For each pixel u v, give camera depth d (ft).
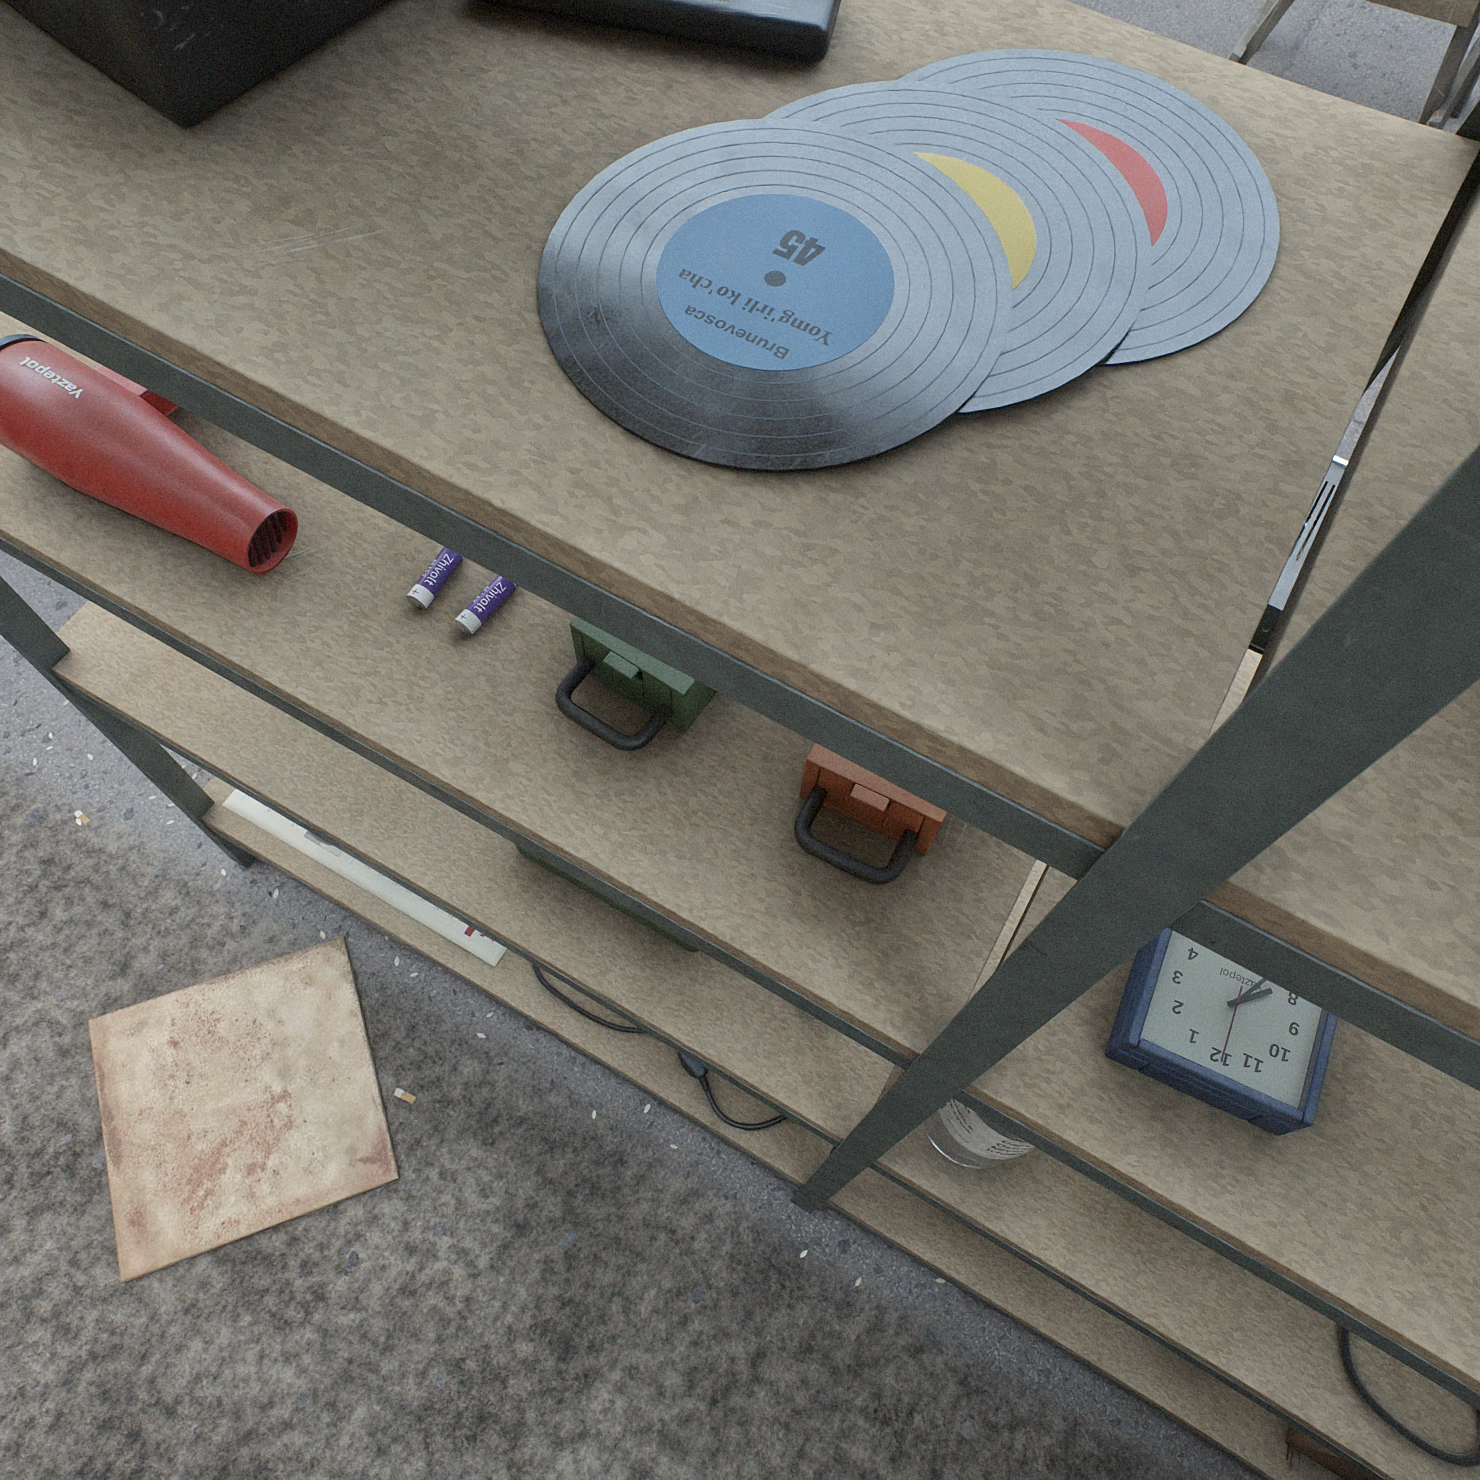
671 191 1.475
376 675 2.432
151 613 2.476
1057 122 1.544
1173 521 1.289
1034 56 1.620
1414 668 0.760
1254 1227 2.025
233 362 1.338
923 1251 4.234
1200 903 1.162
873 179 1.487
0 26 1.555
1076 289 1.414
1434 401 1.378
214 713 3.688
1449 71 6.578
